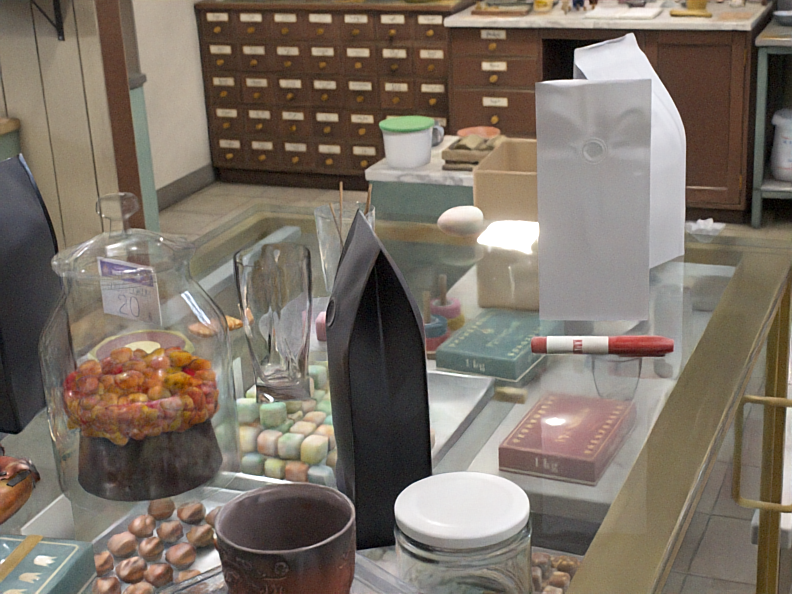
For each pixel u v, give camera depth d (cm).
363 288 92.9
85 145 445.1
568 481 186.5
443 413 171.2
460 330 224.7
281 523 76.3
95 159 445.5
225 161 677.4
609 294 138.4
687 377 127.6
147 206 519.6
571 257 137.5
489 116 600.8
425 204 450.7
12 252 118.2
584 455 185.6
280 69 648.1
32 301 120.8
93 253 459.0
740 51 549.7
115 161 443.6
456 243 174.2
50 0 431.2
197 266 168.5
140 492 106.6
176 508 151.8
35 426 426.5
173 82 643.6
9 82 448.2
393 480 98.8
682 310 211.8
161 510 148.3
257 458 156.9
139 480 106.4
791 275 158.6
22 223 119.9
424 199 450.3
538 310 247.1
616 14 570.3
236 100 663.1
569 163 134.0
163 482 106.8
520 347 216.6
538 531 186.8
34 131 451.1
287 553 69.1
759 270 160.1
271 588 70.0
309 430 157.7
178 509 147.9
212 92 666.7
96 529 363.6
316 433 157.1
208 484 157.0
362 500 98.9
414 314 94.1
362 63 630.6
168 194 648.1
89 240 457.7
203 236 603.3
